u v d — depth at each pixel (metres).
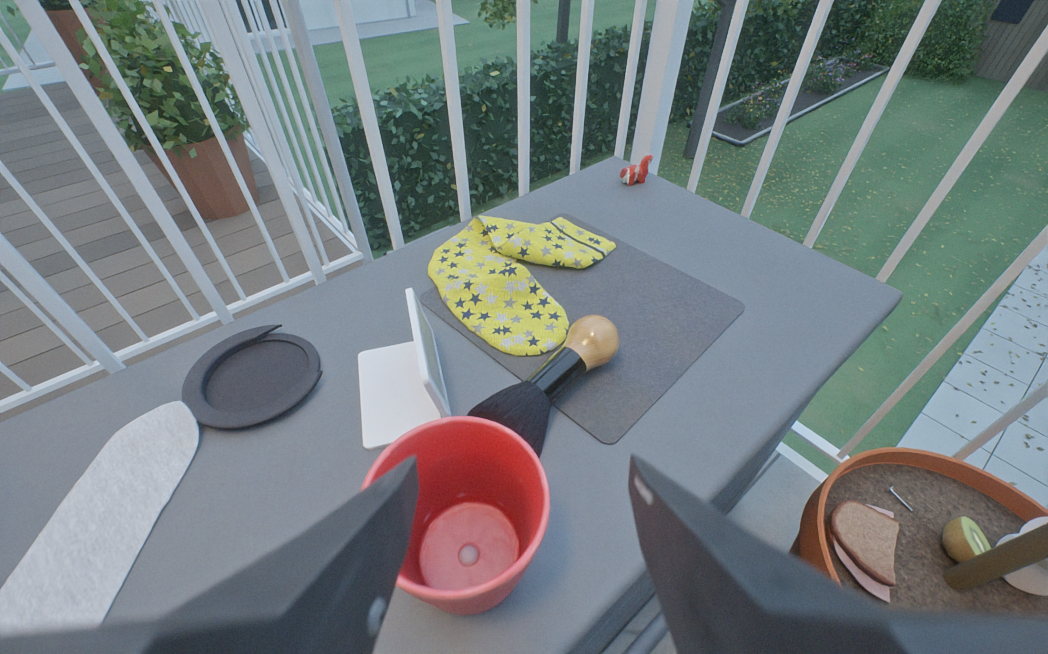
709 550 0.080
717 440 0.405
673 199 0.677
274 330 0.494
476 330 0.485
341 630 0.082
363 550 0.089
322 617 0.075
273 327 0.480
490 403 0.379
